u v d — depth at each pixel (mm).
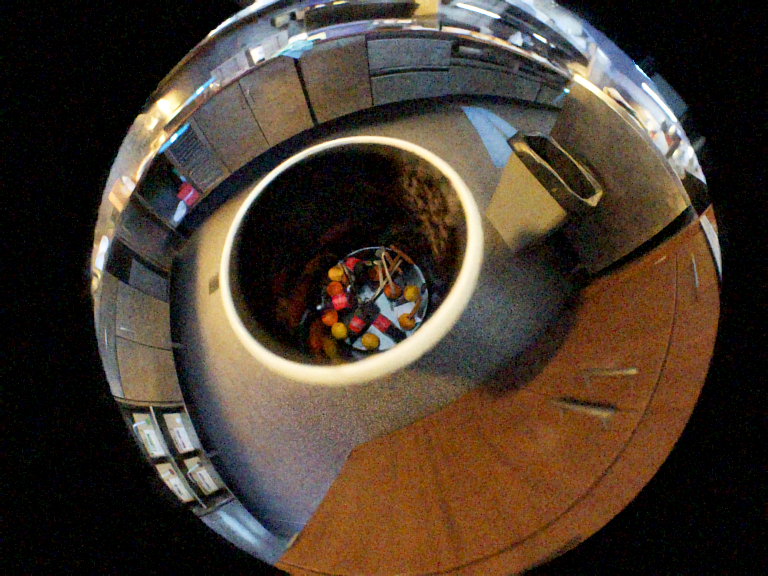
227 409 622
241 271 336
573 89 288
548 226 623
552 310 820
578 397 225
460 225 359
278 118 812
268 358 232
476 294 851
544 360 477
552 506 59
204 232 1008
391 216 669
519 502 99
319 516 154
